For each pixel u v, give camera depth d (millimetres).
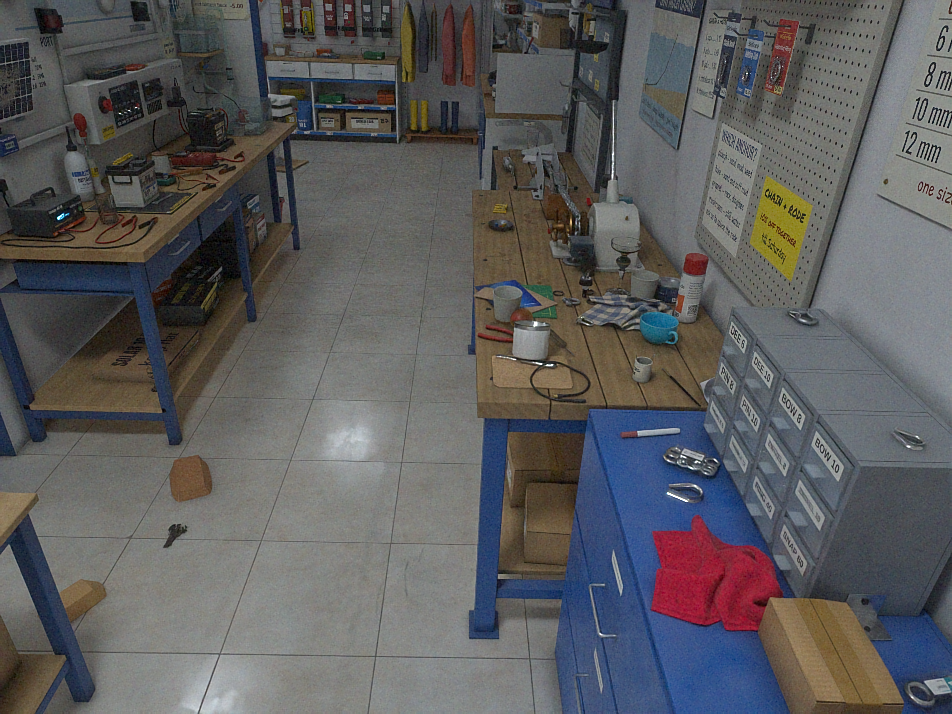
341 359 3459
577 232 2365
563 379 1702
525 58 4629
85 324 3191
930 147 1120
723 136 1961
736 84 1878
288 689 1860
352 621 2062
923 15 1155
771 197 1648
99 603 2090
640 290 2090
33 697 1606
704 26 2212
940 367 1093
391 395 3179
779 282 1597
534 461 2201
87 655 1931
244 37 4250
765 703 941
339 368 3380
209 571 2215
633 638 1130
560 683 1858
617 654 1235
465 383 3294
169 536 2336
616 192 2399
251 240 4196
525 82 4704
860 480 942
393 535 2385
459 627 2056
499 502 1788
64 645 1695
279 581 2188
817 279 1475
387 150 7615
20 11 2518
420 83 8067
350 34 7613
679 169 2429
